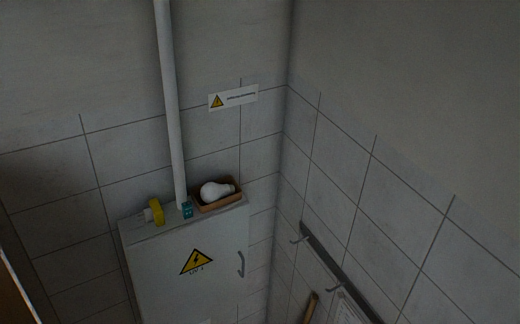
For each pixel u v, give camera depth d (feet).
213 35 2.847
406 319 2.815
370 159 2.723
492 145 1.887
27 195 2.756
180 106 3.026
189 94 3.010
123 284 3.766
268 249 4.781
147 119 2.935
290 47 3.272
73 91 2.535
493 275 2.070
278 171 4.076
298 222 3.973
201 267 3.682
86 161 2.855
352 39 2.574
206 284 3.874
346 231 3.225
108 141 2.862
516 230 1.890
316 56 2.978
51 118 2.554
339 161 3.062
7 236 2.847
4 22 2.144
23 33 2.217
